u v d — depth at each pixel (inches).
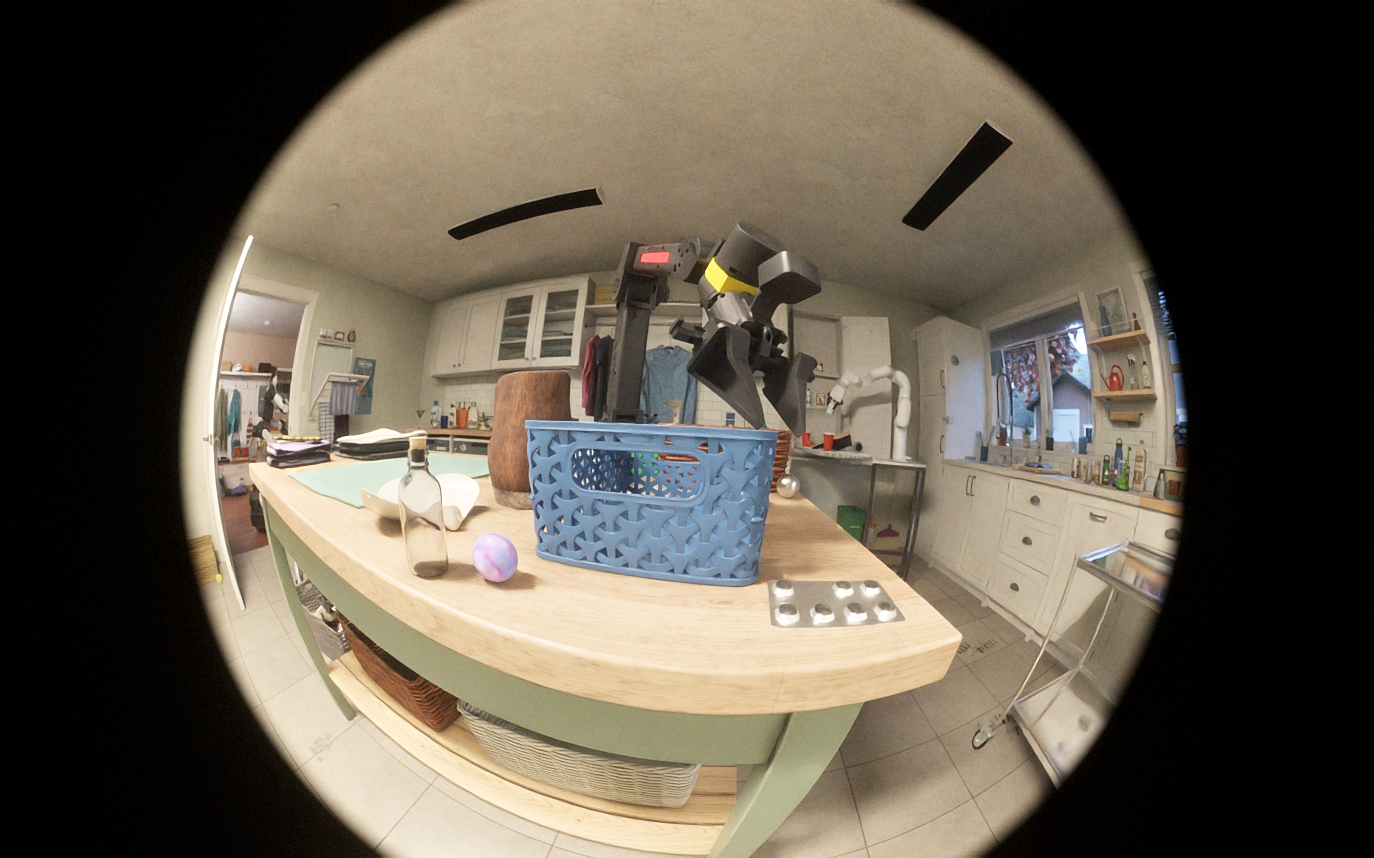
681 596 9.52
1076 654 15.13
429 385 131.35
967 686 32.06
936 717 28.42
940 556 85.78
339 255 51.12
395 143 22.93
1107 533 17.22
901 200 52.36
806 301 115.69
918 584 81.38
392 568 7.56
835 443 91.73
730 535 10.09
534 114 33.66
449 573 8.57
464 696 9.25
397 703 19.36
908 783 17.46
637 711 8.45
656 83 30.04
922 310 110.73
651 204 75.32
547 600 8.39
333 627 29.15
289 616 22.07
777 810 8.04
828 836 13.43
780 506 22.22
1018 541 48.71
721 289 13.73
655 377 119.52
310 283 45.67
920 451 107.66
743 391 11.80
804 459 114.25
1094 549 20.36
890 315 112.62
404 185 39.12
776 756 7.83
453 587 7.80
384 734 16.86
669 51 21.38
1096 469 27.67
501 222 71.07
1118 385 18.56
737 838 8.45
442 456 35.05
